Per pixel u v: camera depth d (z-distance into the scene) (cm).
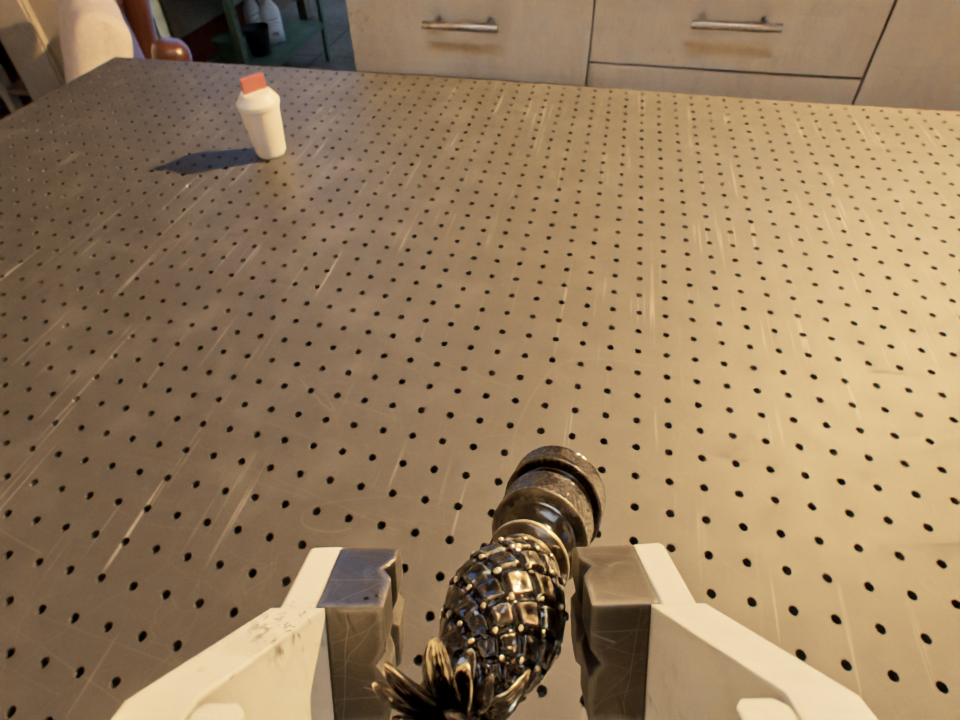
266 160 76.3
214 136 81.8
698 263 58.8
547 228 63.7
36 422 46.3
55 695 32.5
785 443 43.3
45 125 85.6
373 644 7.8
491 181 71.0
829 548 37.5
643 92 88.8
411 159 75.4
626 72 97.8
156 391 48.4
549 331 52.3
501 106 86.3
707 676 6.8
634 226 63.6
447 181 71.2
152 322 54.4
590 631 7.7
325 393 47.8
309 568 8.5
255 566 37.5
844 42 88.0
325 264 60.1
